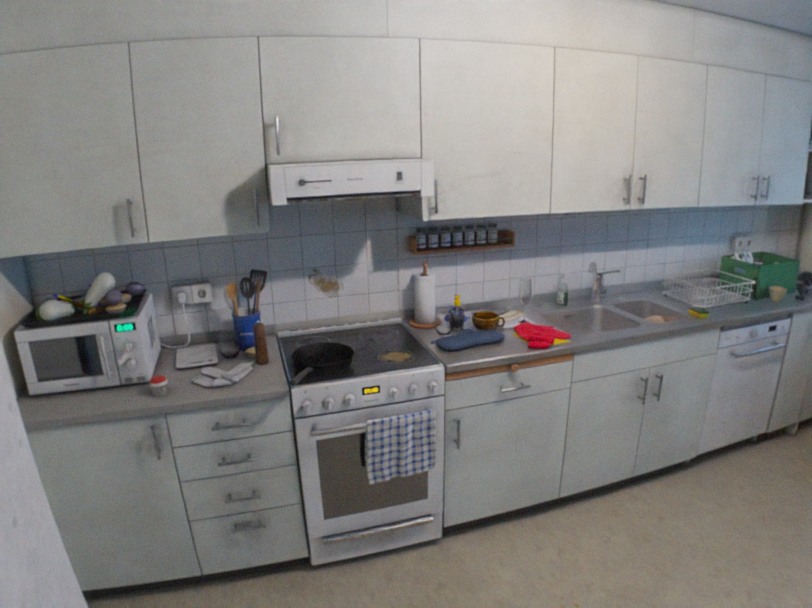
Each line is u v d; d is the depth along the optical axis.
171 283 2.269
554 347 2.232
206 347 2.278
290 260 2.399
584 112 2.249
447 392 2.136
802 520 2.292
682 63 2.329
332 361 2.143
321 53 1.875
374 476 2.055
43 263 2.079
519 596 2.045
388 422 2.003
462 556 2.285
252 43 1.796
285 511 2.072
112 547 1.894
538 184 2.279
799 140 2.694
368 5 1.883
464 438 2.226
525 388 2.196
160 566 1.977
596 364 2.331
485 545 2.347
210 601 2.028
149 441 1.829
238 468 1.960
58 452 1.737
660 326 2.447
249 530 2.048
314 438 2.002
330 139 1.973
